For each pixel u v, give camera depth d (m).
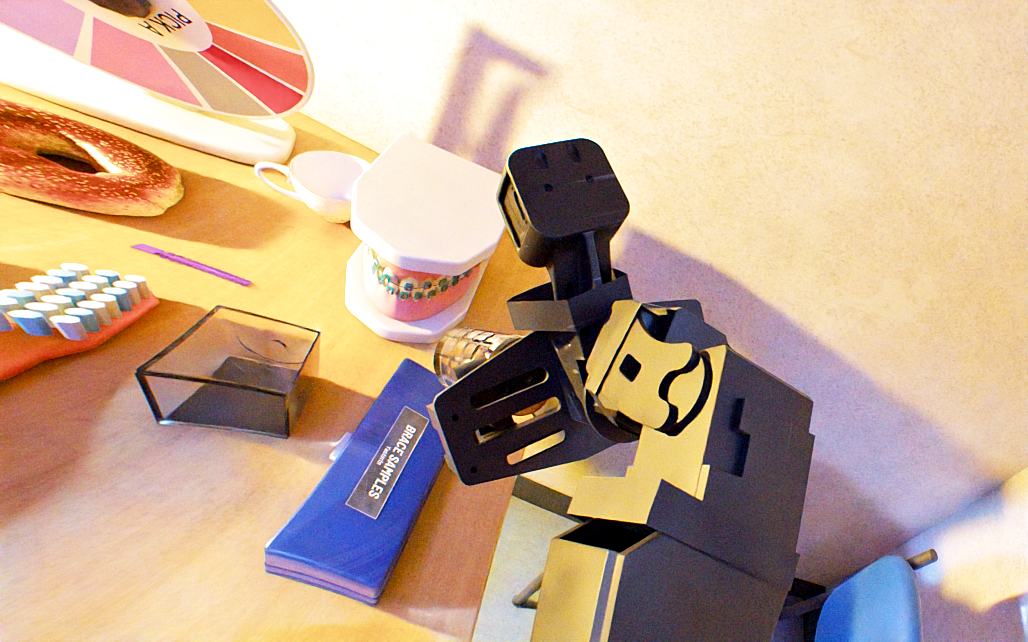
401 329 0.568
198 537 0.375
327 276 0.555
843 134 0.726
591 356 0.221
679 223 0.825
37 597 0.340
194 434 0.407
